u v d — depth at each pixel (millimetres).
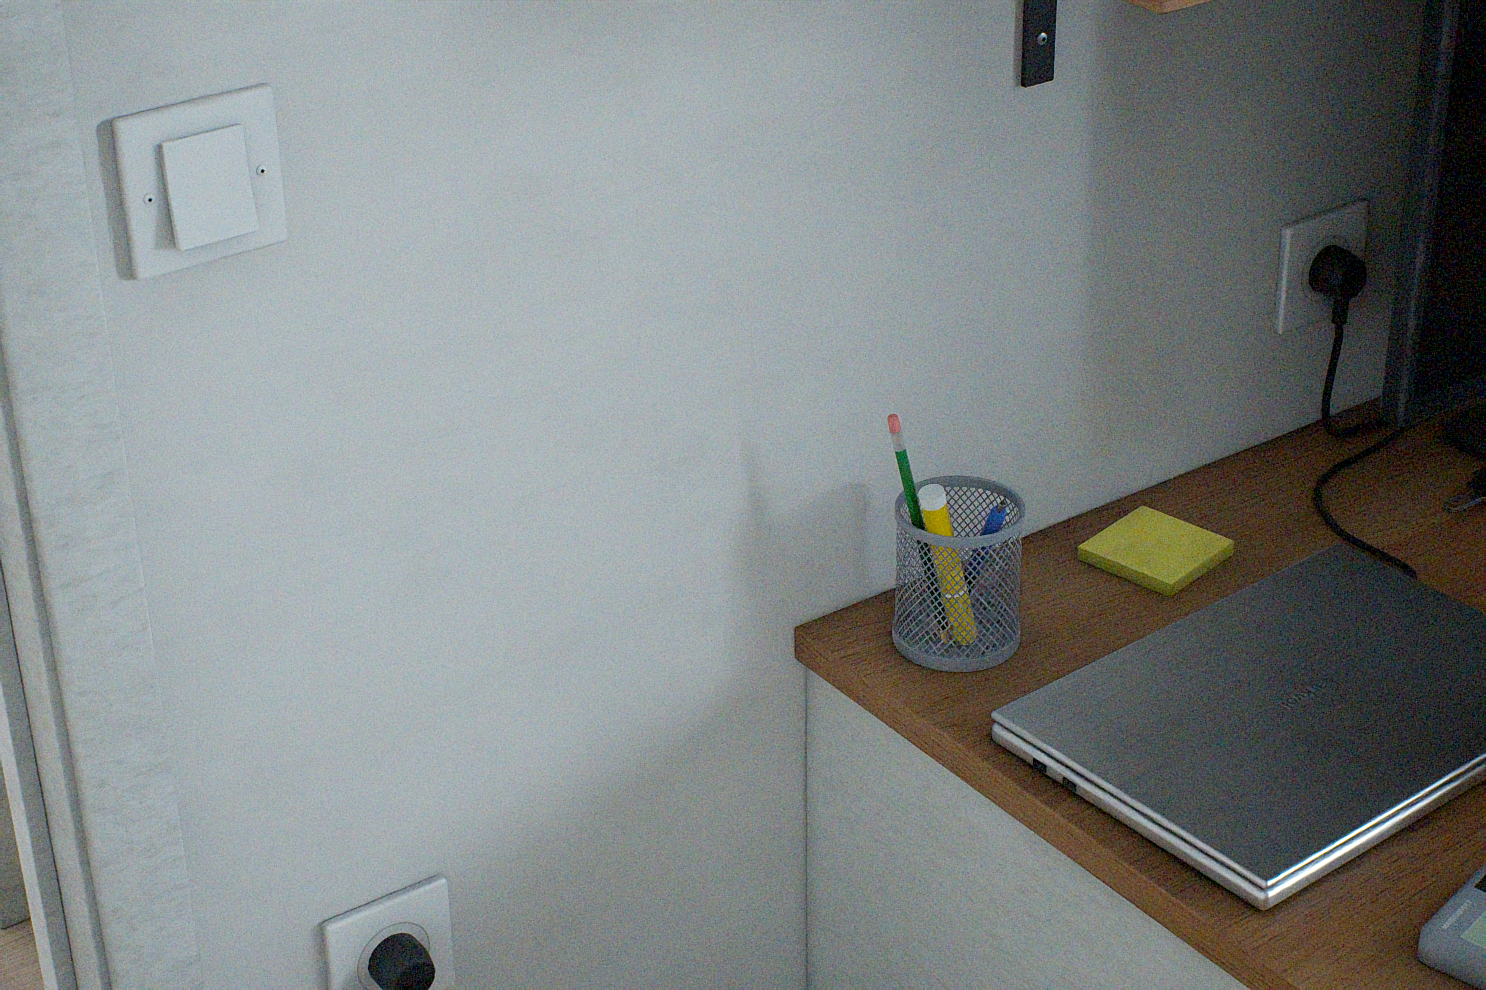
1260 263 1828
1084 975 1550
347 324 1400
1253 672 1591
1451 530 1787
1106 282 1741
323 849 1534
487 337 1458
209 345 1354
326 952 1560
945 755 1586
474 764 1578
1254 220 1806
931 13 1557
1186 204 1758
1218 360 1843
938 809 1630
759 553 1650
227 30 1289
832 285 1596
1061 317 1729
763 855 1765
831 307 1603
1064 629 1683
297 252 1364
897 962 1728
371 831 1551
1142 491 1842
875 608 1709
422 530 1485
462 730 1562
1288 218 1827
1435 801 1492
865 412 1656
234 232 1314
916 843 1664
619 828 1673
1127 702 1565
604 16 1419
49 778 1433
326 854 1537
